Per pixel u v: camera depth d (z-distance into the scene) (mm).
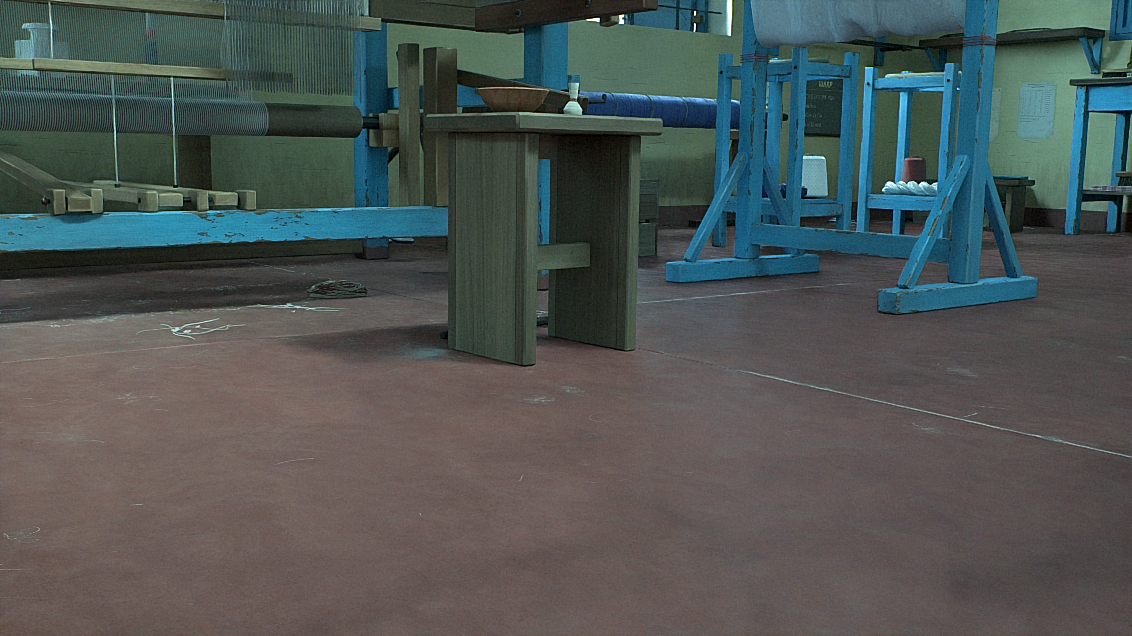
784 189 4162
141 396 1605
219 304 2553
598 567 972
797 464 1306
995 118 6197
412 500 1149
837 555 1010
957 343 2179
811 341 2175
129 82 3379
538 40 2807
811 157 4198
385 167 3625
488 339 1936
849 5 2851
